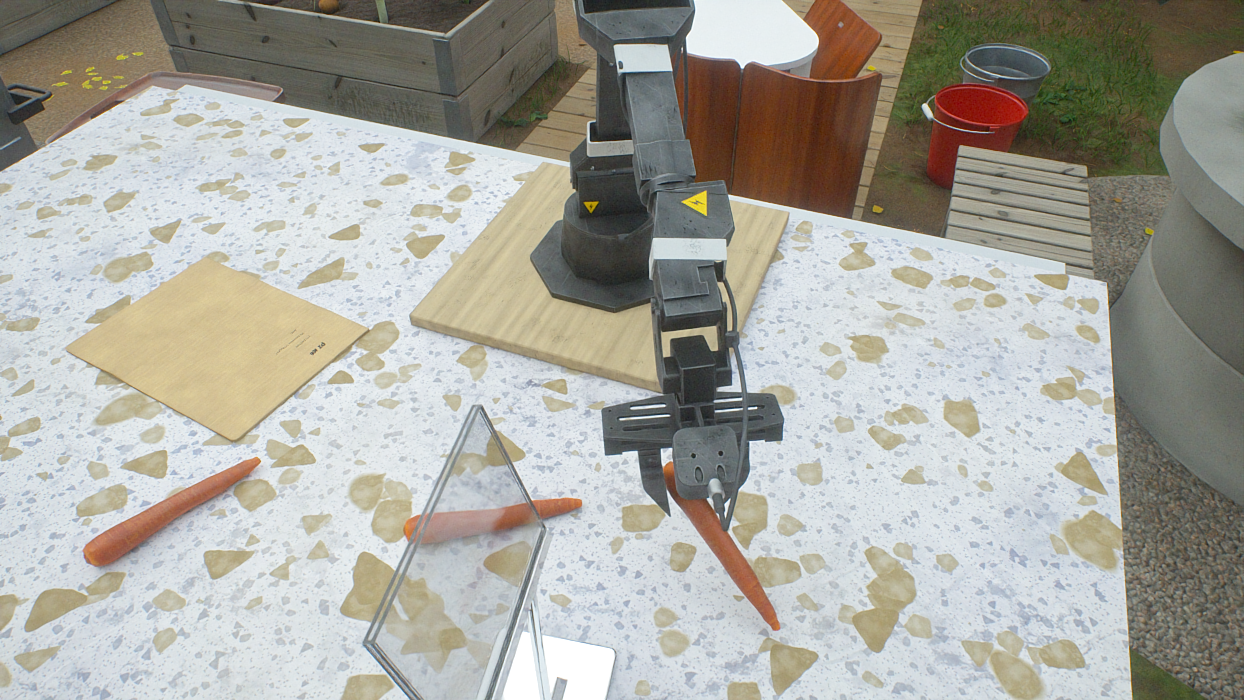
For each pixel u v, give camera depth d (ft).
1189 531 5.809
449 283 3.548
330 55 9.355
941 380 3.206
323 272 3.701
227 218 4.008
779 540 2.680
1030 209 7.035
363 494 2.814
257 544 2.671
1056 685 2.332
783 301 3.552
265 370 3.224
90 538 2.688
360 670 2.365
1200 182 5.440
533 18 10.397
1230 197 5.198
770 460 2.920
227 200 4.122
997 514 2.753
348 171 4.319
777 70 6.500
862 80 6.401
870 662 2.381
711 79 6.758
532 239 3.780
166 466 2.903
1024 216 6.930
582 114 10.252
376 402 3.124
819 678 2.347
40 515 2.753
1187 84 6.305
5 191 4.183
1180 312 6.086
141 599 2.529
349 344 3.337
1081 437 2.996
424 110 9.392
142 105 4.851
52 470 2.890
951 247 3.849
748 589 2.411
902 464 2.907
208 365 3.248
